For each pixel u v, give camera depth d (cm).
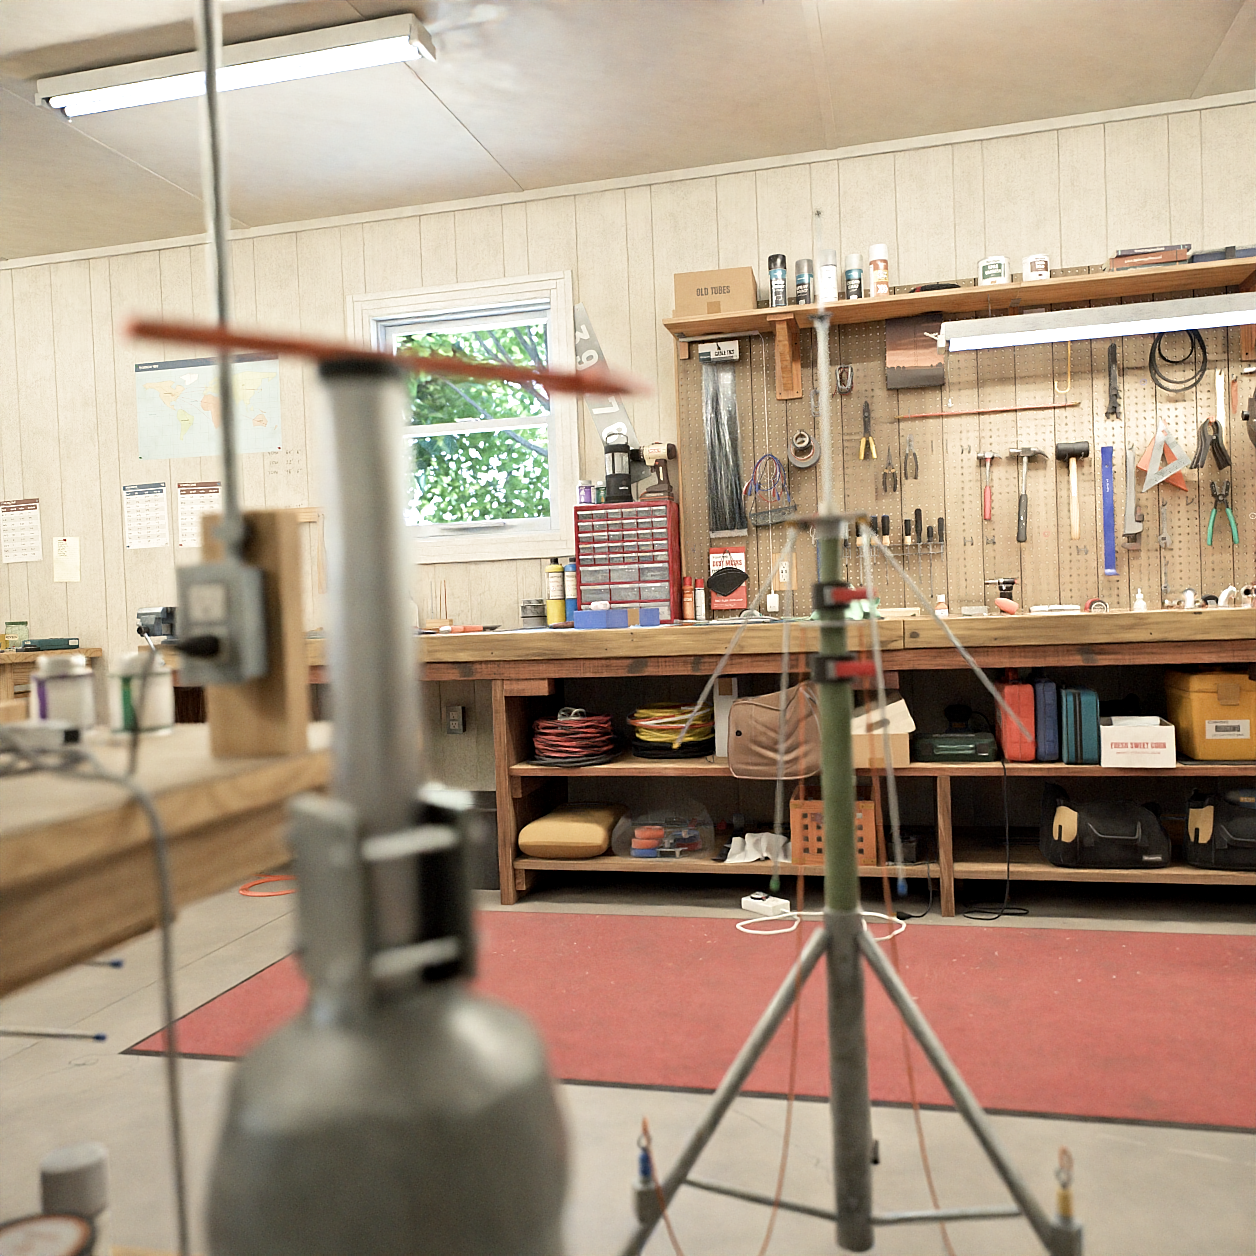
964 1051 234.3
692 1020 257.4
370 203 436.8
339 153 388.9
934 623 328.7
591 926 336.3
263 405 460.9
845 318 392.4
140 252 473.0
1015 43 329.9
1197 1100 208.3
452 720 438.9
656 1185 141.9
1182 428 374.5
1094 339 380.3
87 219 443.0
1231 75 356.7
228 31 306.3
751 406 409.4
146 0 289.8
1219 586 373.1
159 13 296.1
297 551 107.5
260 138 374.5
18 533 491.7
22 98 340.1
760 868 347.0
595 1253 167.2
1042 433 387.7
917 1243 166.7
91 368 480.6
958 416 391.8
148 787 88.0
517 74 336.6
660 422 420.6
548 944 320.0
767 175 408.1
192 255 467.0
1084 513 382.7
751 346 408.8
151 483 474.9
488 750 441.3
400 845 56.7
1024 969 283.6
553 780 411.9
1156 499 377.1
